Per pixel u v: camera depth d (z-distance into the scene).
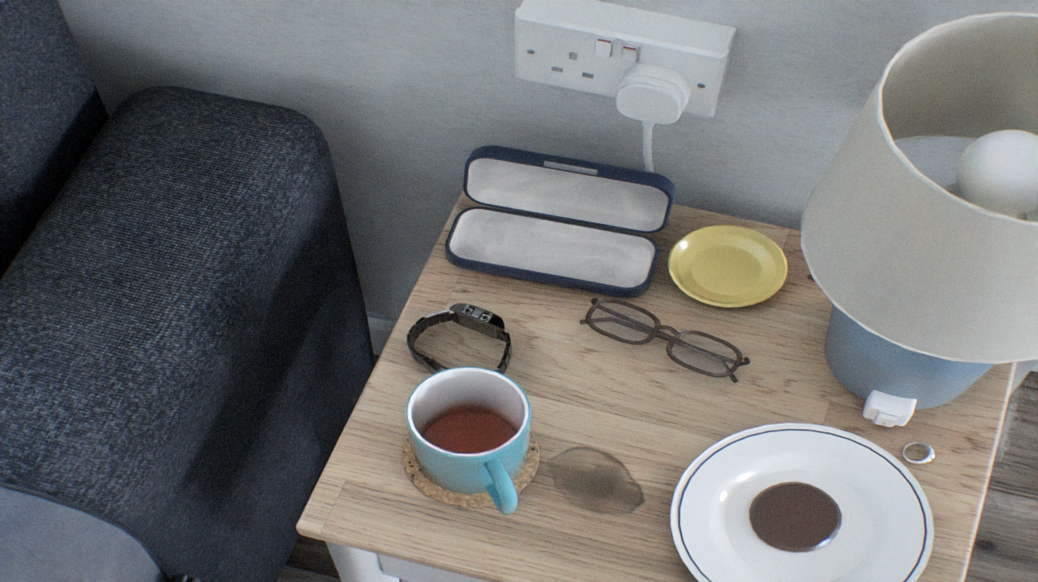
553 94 1.221
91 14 1.292
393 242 1.546
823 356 1.192
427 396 1.090
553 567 1.096
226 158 1.198
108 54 1.347
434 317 1.185
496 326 1.168
